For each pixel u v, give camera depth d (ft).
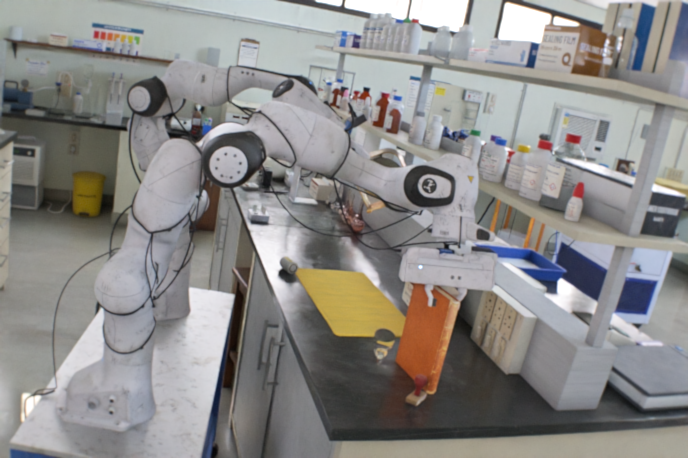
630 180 4.384
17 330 9.302
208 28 15.970
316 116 3.851
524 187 4.681
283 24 16.352
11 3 14.519
